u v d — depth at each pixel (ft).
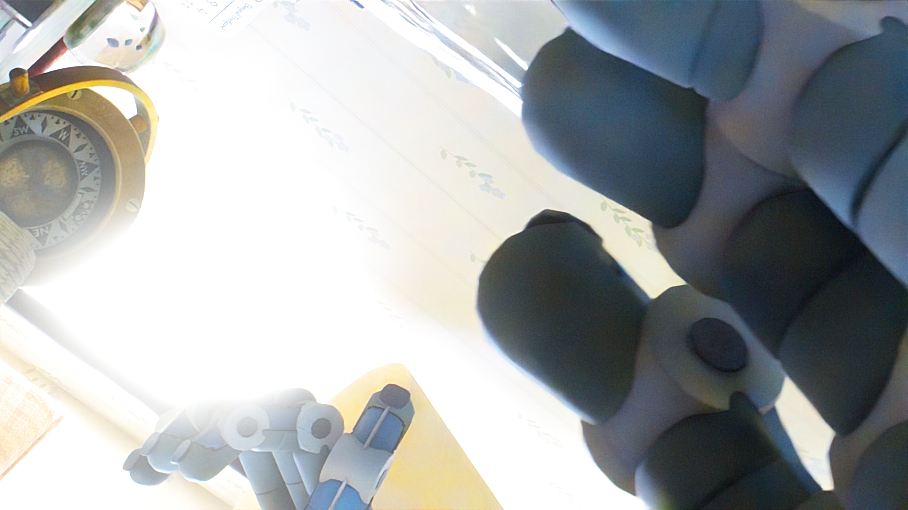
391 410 2.405
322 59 4.407
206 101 4.891
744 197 0.607
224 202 5.430
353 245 5.279
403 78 4.313
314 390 6.548
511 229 4.744
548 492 6.383
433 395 6.051
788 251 0.589
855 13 0.518
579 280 0.659
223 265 5.880
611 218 4.457
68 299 6.932
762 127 0.543
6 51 1.822
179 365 7.014
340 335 5.953
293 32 4.356
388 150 4.665
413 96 4.366
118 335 7.037
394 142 4.613
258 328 6.247
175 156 5.299
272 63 4.537
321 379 6.411
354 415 5.824
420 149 4.584
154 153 5.349
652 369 0.641
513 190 4.554
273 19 4.344
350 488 2.325
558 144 0.625
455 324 5.449
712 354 0.658
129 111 5.171
